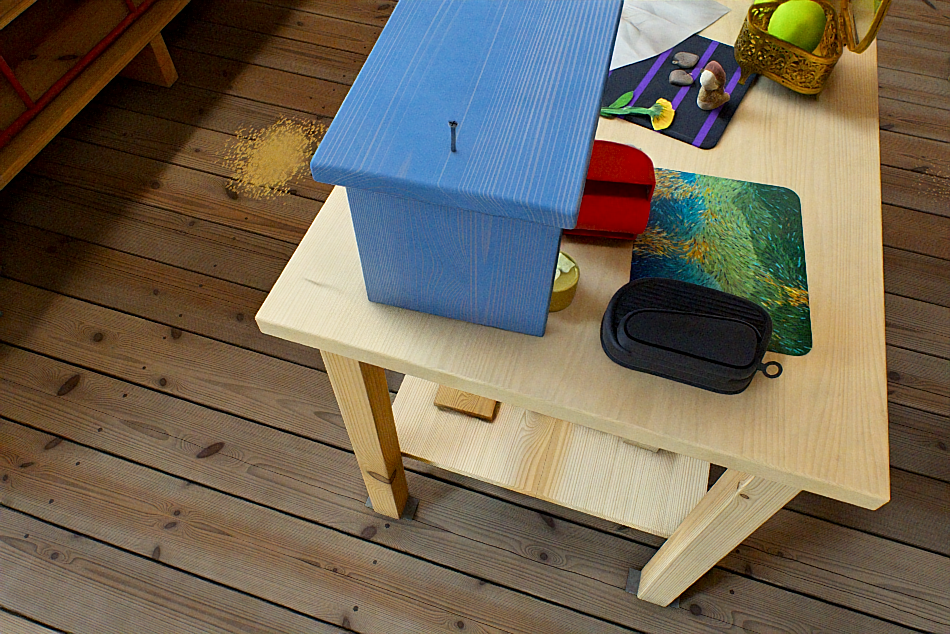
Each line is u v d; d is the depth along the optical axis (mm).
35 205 1638
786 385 633
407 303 665
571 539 1203
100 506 1225
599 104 536
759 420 612
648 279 668
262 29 2059
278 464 1275
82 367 1398
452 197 485
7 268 1527
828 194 775
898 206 1681
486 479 1062
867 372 642
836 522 1230
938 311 1497
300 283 692
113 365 1390
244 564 1171
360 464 1035
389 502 1148
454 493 1247
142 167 1716
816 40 818
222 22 2076
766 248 726
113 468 1265
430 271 613
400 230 576
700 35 947
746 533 800
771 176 790
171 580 1154
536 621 1126
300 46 2012
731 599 1150
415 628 1117
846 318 677
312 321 666
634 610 1138
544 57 568
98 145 1765
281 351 1414
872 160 808
